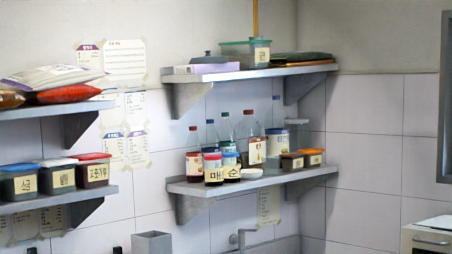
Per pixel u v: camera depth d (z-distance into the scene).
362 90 3.371
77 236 3.066
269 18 3.478
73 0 2.888
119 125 3.096
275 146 3.478
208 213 3.452
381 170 3.372
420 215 3.261
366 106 3.371
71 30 2.903
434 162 3.164
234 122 3.456
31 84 2.609
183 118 3.283
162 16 3.135
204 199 3.194
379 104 3.317
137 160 3.176
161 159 3.249
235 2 3.348
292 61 3.301
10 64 2.781
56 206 2.986
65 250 3.044
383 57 3.258
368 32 3.293
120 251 3.170
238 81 3.430
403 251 3.028
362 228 3.510
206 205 3.191
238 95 3.444
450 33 3.021
